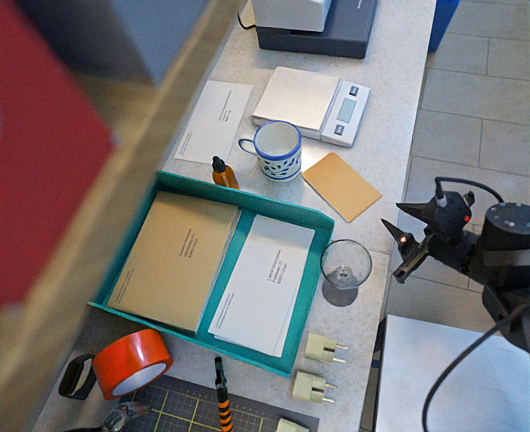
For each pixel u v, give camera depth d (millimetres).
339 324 567
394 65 793
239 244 639
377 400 529
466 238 474
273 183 691
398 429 503
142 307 593
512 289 420
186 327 572
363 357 543
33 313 130
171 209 669
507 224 398
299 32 797
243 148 676
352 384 528
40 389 137
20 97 112
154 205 676
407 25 844
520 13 2074
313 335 531
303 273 605
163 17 164
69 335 146
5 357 124
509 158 1673
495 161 1673
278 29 791
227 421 504
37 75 116
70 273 139
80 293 147
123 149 159
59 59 177
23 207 122
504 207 424
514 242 393
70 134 133
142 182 171
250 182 697
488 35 2025
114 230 159
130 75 170
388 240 619
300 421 512
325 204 661
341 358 545
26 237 126
